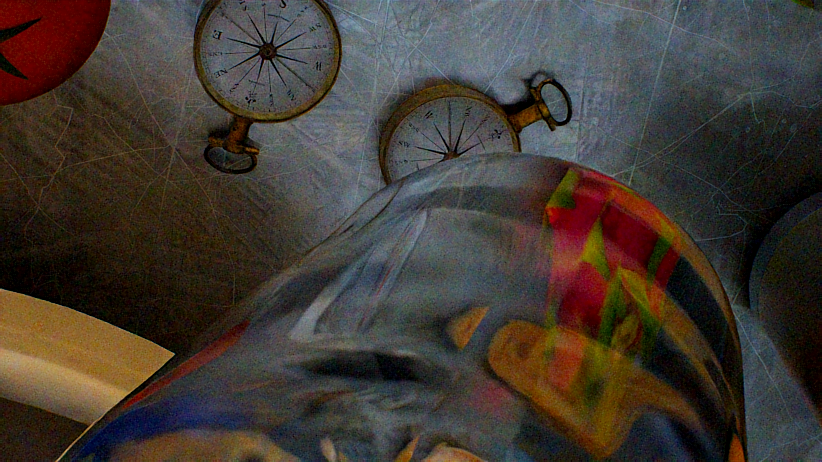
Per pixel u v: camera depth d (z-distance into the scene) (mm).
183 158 399
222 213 407
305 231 412
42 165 395
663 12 402
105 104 391
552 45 401
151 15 383
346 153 405
